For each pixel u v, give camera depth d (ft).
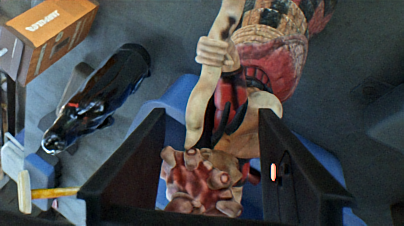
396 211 0.750
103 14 1.123
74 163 1.842
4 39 0.960
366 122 0.648
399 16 0.570
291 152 0.198
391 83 0.634
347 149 0.770
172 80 1.075
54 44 1.003
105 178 0.195
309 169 0.168
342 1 0.619
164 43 1.019
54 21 0.990
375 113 0.636
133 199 0.243
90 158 1.697
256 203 1.062
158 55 1.060
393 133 0.594
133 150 0.245
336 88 0.715
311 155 0.189
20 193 1.756
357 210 0.838
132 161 0.239
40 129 1.797
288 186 0.199
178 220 0.165
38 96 1.697
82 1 1.092
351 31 0.635
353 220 0.620
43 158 1.900
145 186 0.286
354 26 0.626
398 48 0.596
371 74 0.650
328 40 0.676
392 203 0.766
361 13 0.606
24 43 0.905
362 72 0.660
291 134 0.237
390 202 0.768
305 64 0.742
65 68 1.424
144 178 0.281
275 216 0.234
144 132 0.294
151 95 1.176
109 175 0.199
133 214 0.178
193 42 0.945
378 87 0.646
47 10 1.018
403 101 0.581
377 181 0.761
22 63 0.966
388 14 0.579
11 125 8.493
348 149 0.768
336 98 0.727
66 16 1.019
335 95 0.725
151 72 1.119
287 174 0.201
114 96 0.894
